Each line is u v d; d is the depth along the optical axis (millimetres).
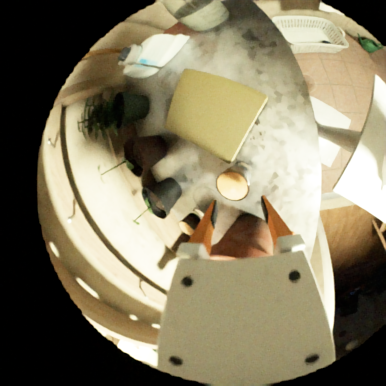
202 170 255
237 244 182
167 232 349
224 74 149
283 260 56
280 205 243
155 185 241
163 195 234
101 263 119
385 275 842
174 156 258
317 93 656
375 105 108
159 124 227
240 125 164
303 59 529
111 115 122
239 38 103
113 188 223
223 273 53
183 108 168
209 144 191
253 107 146
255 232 221
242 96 142
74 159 100
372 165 175
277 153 195
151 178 323
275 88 144
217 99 151
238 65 136
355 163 194
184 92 153
